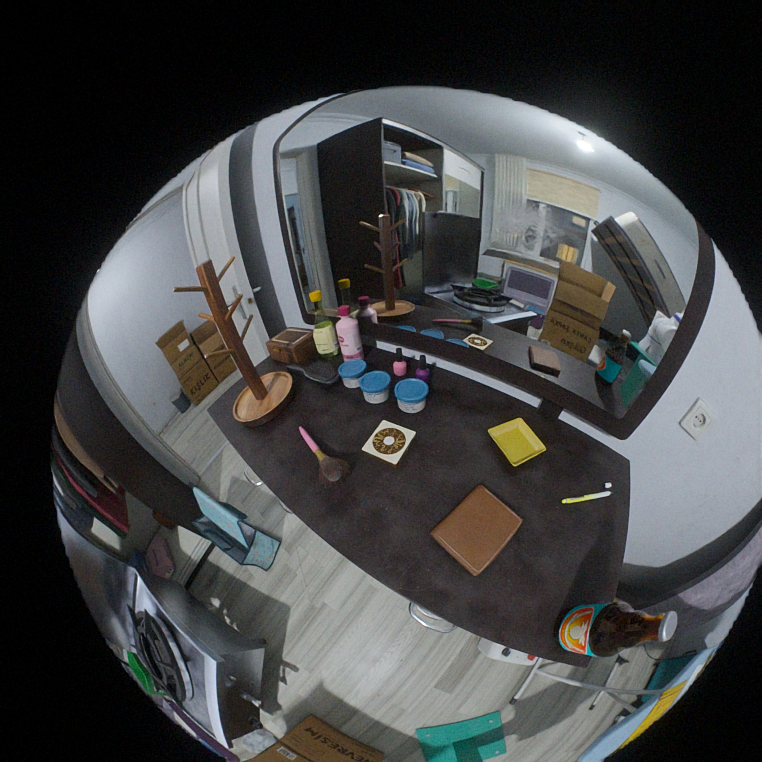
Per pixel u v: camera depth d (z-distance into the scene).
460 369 0.538
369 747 0.362
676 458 0.284
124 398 0.498
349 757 0.240
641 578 0.624
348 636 0.786
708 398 0.156
